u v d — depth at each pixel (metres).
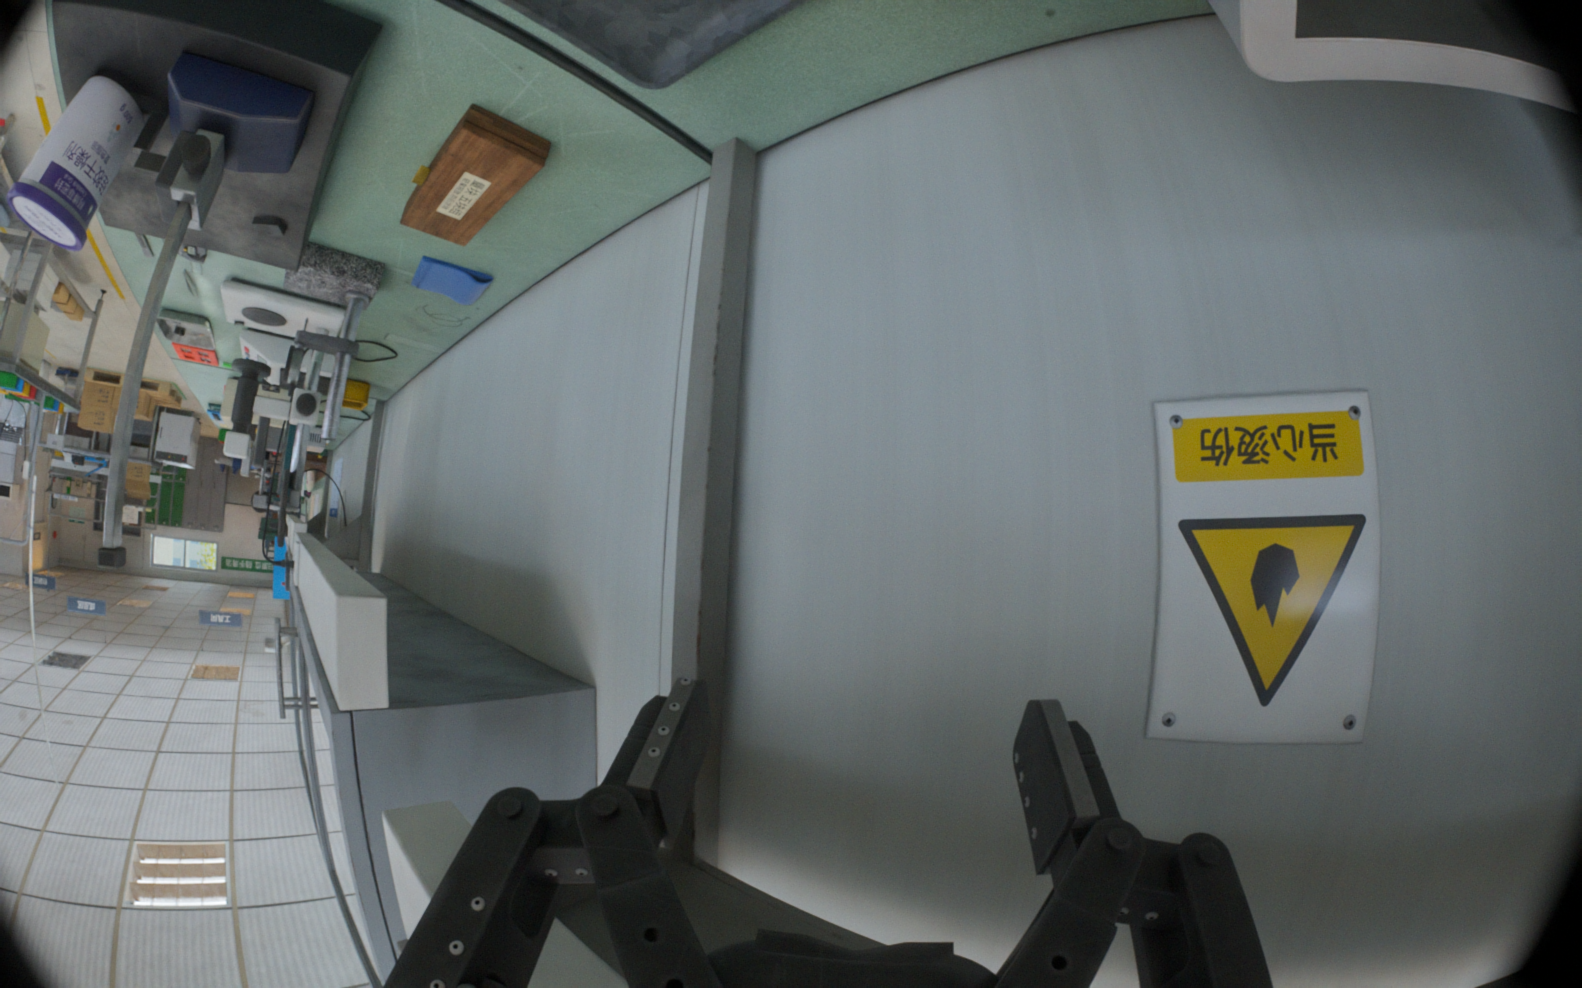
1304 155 0.178
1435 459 0.134
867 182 0.380
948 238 0.333
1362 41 0.061
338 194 0.437
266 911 1.093
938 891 0.278
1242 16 0.082
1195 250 0.229
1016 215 0.302
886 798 0.313
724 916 0.292
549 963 0.138
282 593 1.972
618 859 0.076
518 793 0.087
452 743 0.388
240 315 0.638
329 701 0.330
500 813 0.081
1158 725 0.217
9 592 1.900
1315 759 0.160
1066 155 0.281
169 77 0.130
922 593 0.320
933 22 0.280
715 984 0.053
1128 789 0.224
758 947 0.063
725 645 0.415
